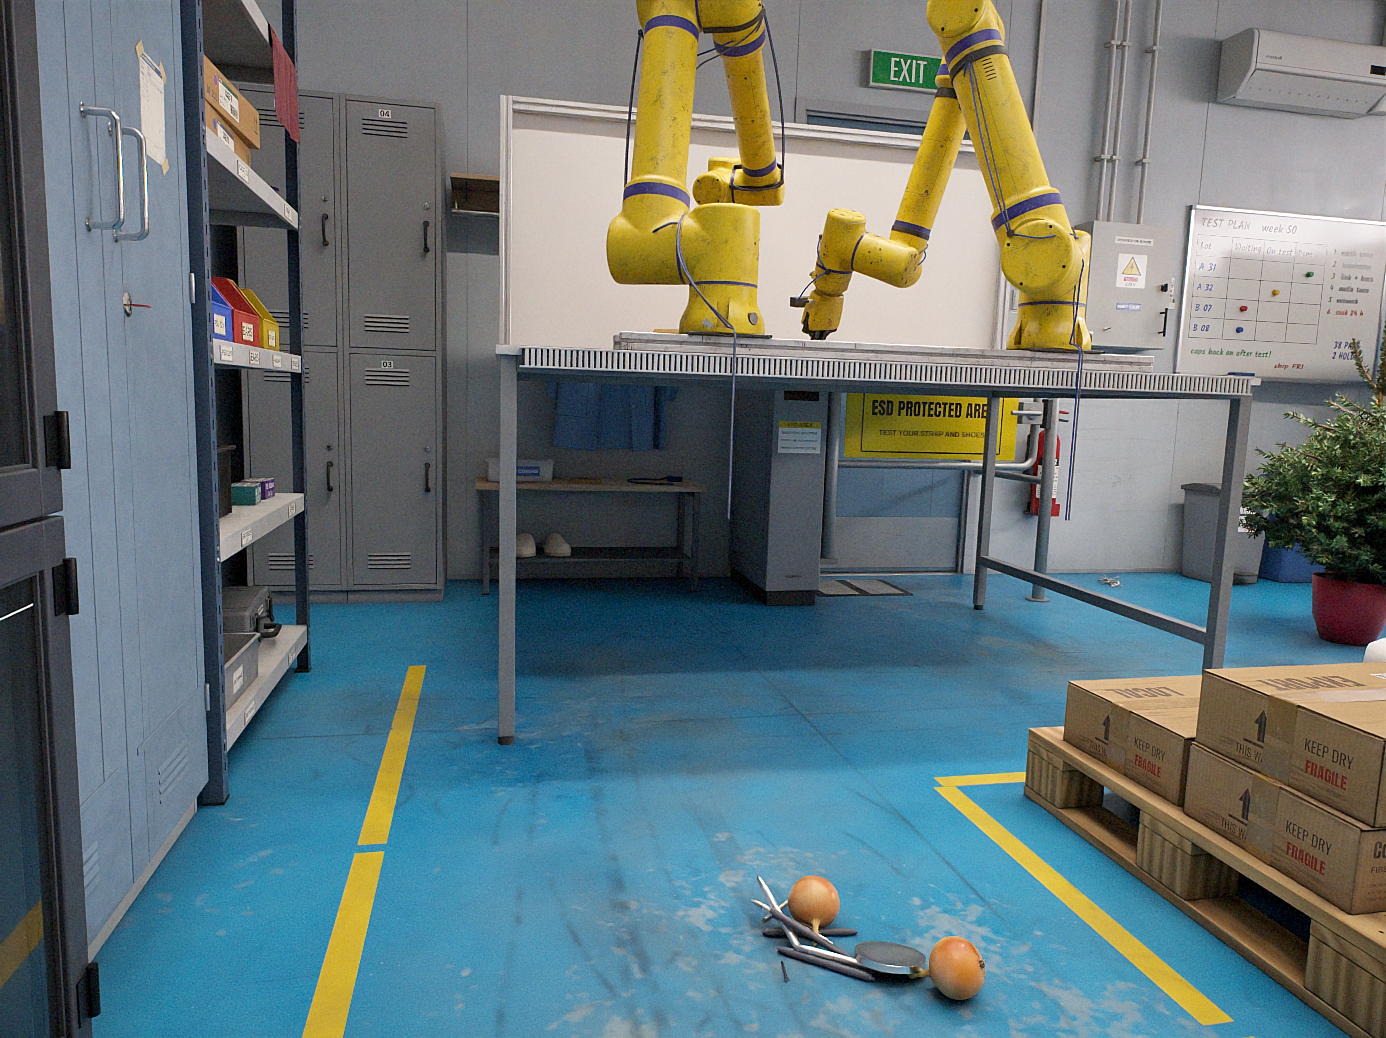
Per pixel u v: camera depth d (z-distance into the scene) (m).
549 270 3.225
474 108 3.730
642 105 2.159
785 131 3.285
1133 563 4.686
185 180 1.578
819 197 3.382
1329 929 1.229
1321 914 1.239
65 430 0.895
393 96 3.659
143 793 1.394
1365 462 3.119
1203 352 4.596
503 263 3.154
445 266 3.684
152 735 1.427
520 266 3.204
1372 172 4.687
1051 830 1.763
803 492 3.594
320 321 3.293
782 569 3.617
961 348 2.197
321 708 2.304
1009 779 2.000
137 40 1.360
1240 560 4.436
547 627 3.184
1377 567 3.164
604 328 3.289
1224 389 2.311
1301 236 4.630
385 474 3.410
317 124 3.208
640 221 2.105
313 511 3.373
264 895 1.448
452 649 2.872
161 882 1.476
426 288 3.356
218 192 2.192
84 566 1.187
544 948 1.333
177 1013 1.170
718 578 4.168
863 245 2.309
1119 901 1.514
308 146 3.211
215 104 1.808
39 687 0.884
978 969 1.228
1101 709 1.731
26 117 0.835
